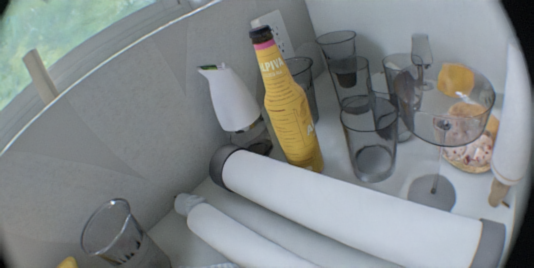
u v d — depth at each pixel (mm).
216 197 421
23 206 243
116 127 345
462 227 156
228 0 429
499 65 299
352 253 256
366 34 517
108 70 318
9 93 307
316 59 640
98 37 392
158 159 404
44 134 264
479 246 130
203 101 443
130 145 366
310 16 592
